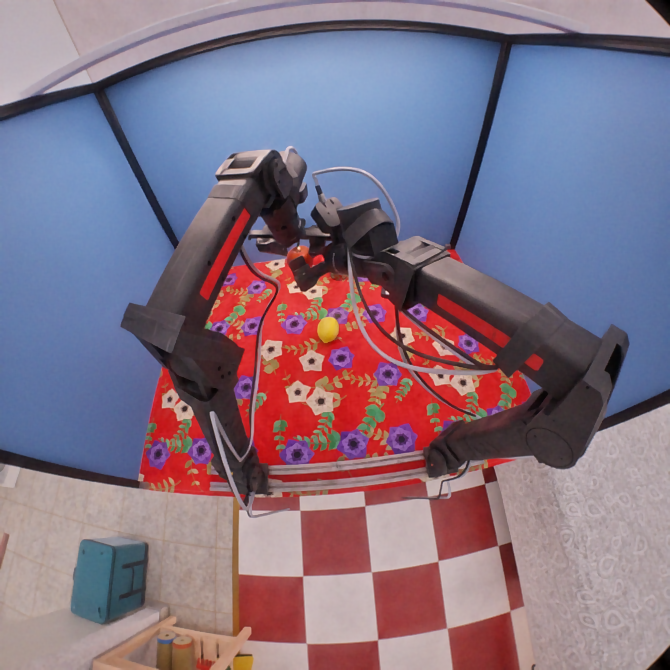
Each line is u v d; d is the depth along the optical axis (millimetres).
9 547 923
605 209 306
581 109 285
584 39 215
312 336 745
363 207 302
